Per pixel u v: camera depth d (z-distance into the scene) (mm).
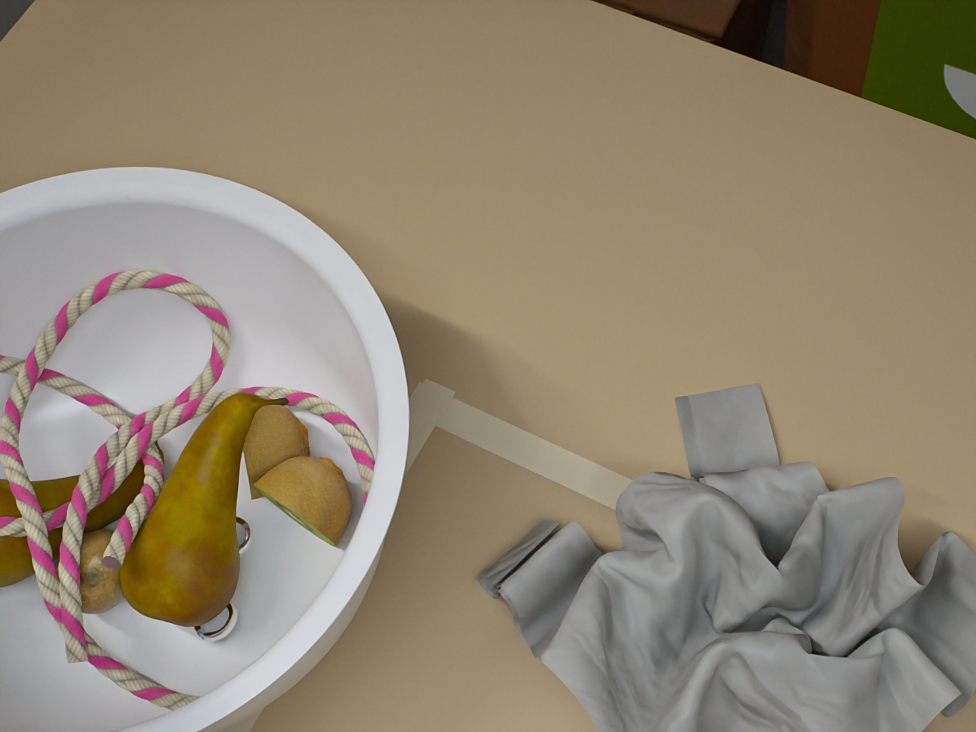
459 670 675
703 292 747
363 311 605
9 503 654
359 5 843
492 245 769
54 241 664
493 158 792
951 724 647
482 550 698
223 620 689
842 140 779
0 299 677
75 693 673
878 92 1039
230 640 685
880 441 706
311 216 785
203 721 537
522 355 740
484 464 717
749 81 800
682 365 731
